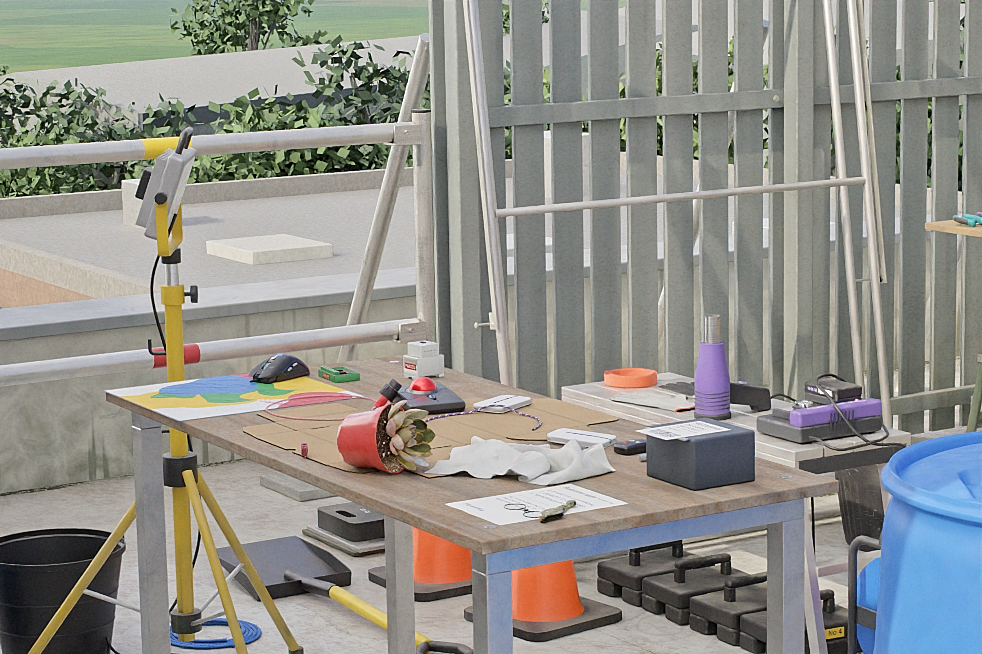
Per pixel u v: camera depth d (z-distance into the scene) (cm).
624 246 833.3
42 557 541.2
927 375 845.5
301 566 593.2
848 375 684.1
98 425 706.0
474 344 605.7
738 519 336.9
